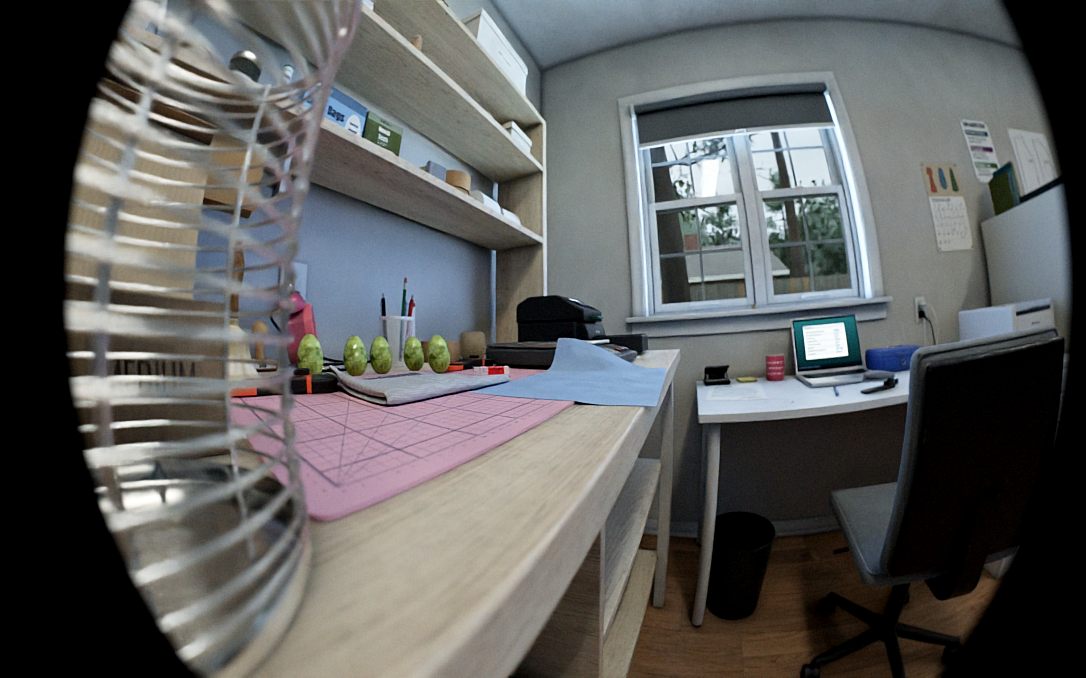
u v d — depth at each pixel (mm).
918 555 260
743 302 1407
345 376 286
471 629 51
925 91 915
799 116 1271
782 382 1073
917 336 941
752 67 1381
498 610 60
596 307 1630
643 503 706
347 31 74
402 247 893
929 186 931
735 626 696
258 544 53
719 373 1259
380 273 811
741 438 1277
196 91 226
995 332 509
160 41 129
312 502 82
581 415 254
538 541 88
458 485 125
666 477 935
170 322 75
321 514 77
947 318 861
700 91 1487
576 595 325
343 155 513
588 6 1437
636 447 230
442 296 1051
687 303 1519
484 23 894
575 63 1833
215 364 98
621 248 1605
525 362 619
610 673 471
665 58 1592
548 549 88
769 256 1370
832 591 668
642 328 1511
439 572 68
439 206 821
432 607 54
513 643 62
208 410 90
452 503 108
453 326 1093
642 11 1452
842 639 462
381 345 469
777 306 1326
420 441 170
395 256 866
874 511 497
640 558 911
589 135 1740
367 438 162
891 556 309
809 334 1114
